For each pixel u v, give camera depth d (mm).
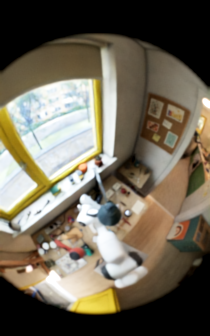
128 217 834
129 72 322
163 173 1051
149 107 683
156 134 838
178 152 709
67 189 759
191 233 536
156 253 919
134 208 886
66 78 247
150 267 739
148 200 1644
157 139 866
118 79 347
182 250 634
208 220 388
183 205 1300
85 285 614
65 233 753
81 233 745
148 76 391
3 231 332
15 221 532
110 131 734
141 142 1104
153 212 1470
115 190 1024
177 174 1966
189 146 2155
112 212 364
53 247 581
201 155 1254
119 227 758
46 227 778
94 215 537
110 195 989
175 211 1367
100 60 220
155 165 1121
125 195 992
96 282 677
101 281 693
